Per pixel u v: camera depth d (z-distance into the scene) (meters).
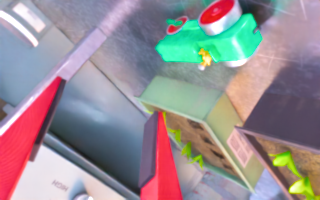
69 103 0.623
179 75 0.406
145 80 0.516
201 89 0.382
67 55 0.434
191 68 0.365
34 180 0.414
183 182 0.926
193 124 0.417
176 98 0.397
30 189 0.413
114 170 0.736
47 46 0.572
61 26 0.558
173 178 0.103
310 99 0.270
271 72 0.273
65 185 0.446
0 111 0.598
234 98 0.362
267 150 0.319
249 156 0.447
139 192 0.808
